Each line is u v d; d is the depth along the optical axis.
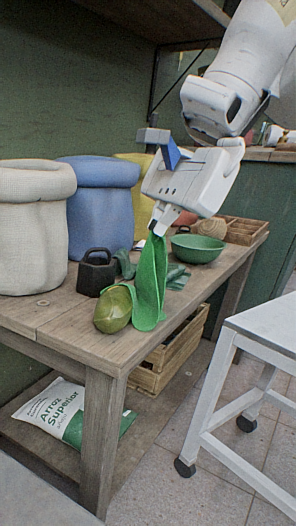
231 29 0.410
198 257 0.819
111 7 0.783
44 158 0.858
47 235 0.607
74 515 0.455
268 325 0.727
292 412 1.041
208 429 0.952
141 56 1.031
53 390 1.049
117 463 0.899
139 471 1.059
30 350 0.639
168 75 1.190
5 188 0.510
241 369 1.555
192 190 0.429
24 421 1.013
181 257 0.844
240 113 0.416
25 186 0.520
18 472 0.508
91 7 0.789
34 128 0.798
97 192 0.729
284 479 1.058
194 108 0.414
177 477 1.046
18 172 0.515
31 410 0.978
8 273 0.612
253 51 0.400
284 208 1.203
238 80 0.407
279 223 1.231
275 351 0.673
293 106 0.415
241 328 0.716
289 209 1.195
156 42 1.043
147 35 0.977
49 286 0.660
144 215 0.962
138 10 0.795
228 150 0.409
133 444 0.957
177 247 0.834
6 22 0.661
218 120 0.411
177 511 0.951
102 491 0.709
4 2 0.646
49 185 0.546
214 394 0.840
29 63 0.729
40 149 0.836
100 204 0.741
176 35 0.969
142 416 1.054
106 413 0.566
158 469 1.068
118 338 0.530
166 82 1.195
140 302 0.622
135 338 0.532
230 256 0.930
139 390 1.147
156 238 0.525
